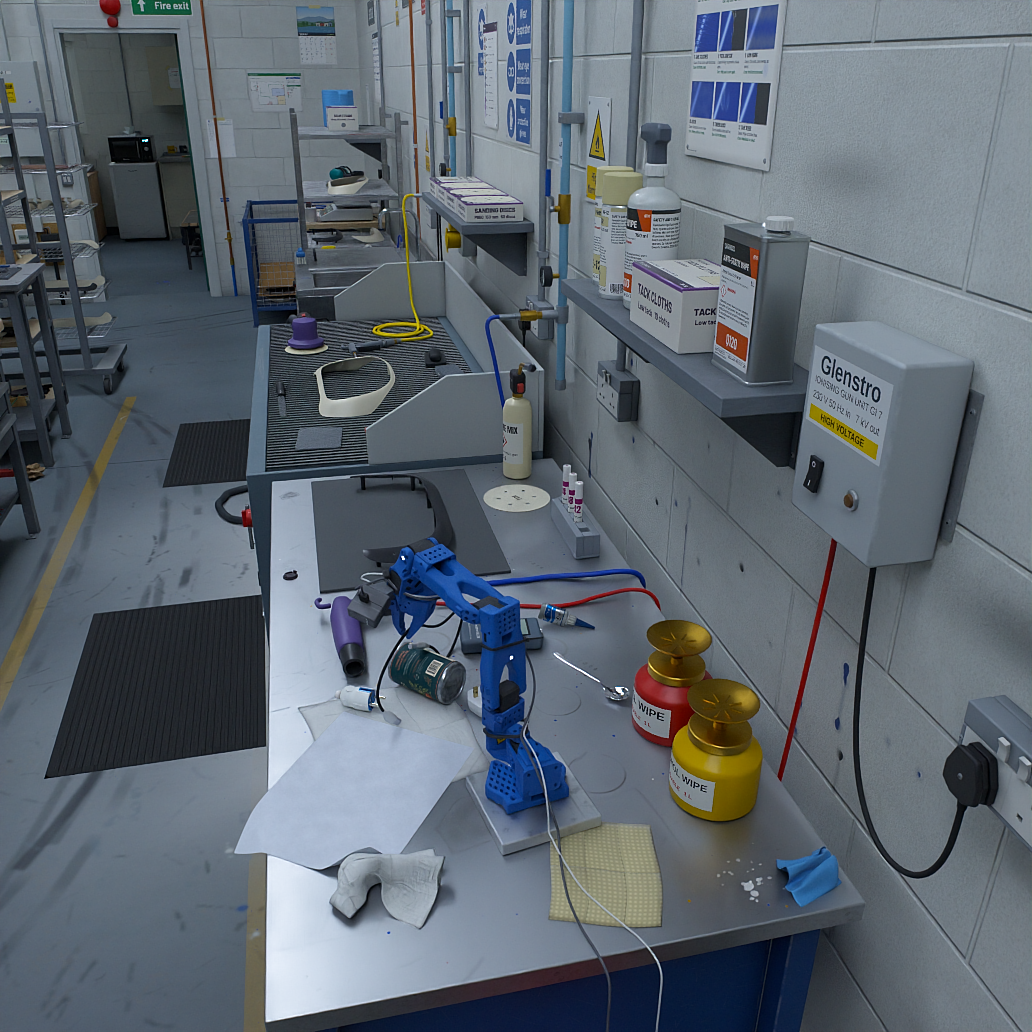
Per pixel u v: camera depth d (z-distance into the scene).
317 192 5.150
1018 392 0.858
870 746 1.156
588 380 2.181
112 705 2.870
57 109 7.274
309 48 7.499
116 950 2.072
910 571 1.044
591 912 1.068
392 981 0.986
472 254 3.377
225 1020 1.921
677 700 1.302
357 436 2.463
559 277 2.176
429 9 3.849
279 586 1.745
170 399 5.569
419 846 1.160
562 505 1.957
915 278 0.987
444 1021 1.106
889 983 1.160
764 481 1.368
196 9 7.208
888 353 0.922
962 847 0.997
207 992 1.980
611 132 1.867
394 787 1.255
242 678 2.998
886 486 0.938
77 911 2.168
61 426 4.982
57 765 2.614
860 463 0.971
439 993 0.982
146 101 10.678
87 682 2.972
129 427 5.130
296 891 1.095
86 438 4.974
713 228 1.454
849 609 1.175
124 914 2.162
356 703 1.391
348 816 1.206
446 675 1.395
